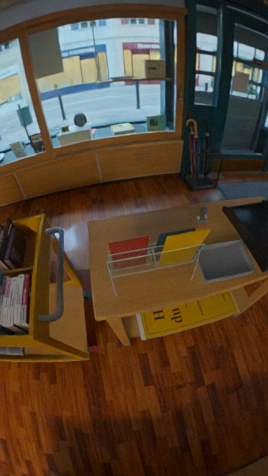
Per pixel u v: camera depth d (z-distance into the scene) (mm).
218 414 819
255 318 1216
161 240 504
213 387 952
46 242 772
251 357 1037
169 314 1077
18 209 2170
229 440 668
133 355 1148
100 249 715
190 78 1382
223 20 828
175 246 445
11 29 679
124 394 977
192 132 1925
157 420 847
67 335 1075
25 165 1853
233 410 816
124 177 2231
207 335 1192
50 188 2133
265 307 1257
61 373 1064
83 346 1031
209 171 2359
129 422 848
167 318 1063
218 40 1070
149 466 613
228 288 586
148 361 1116
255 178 2355
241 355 1061
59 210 2084
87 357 962
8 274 646
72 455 661
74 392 981
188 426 796
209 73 1850
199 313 1064
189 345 1162
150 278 630
